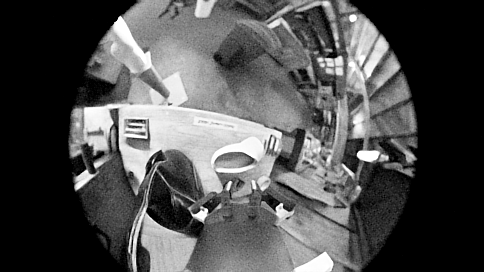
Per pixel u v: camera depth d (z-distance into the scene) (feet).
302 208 1.403
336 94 4.598
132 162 0.435
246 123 1.406
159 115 0.668
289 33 1.338
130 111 0.321
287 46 2.477
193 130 0.995
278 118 6.299
